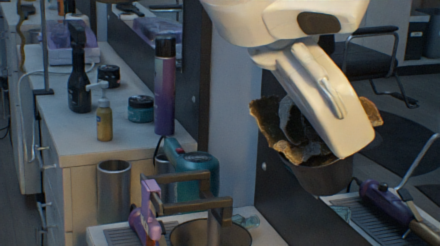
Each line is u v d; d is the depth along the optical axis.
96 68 2.292
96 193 1.646
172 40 1.643
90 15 2.957
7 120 4.291
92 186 1.637
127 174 1.569
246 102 1.449
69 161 1.596
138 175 1.668
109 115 1.659
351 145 0.550
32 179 3.117
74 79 1.841
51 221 1.945
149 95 2.037
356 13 0.495
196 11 1.619
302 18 0.505
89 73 2.232
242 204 1.521
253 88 1.407
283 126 0.637
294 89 0.550
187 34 1.699
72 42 1.827
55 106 1.911
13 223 3.060
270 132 0.667
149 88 2.101
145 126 1.788
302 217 1.180
